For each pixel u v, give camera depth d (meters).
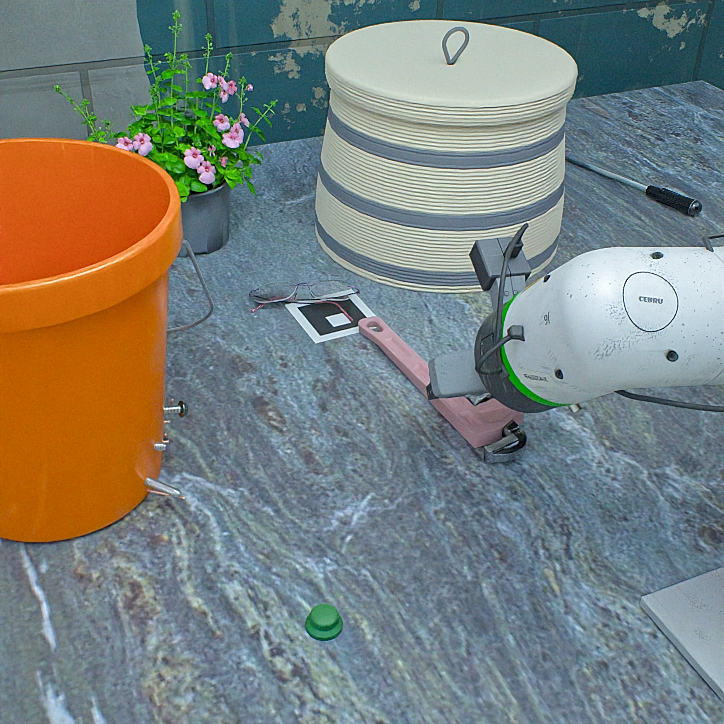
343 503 0.877
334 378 1.032
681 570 0.823
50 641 0.744
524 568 0.819
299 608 0.777
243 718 0.694
